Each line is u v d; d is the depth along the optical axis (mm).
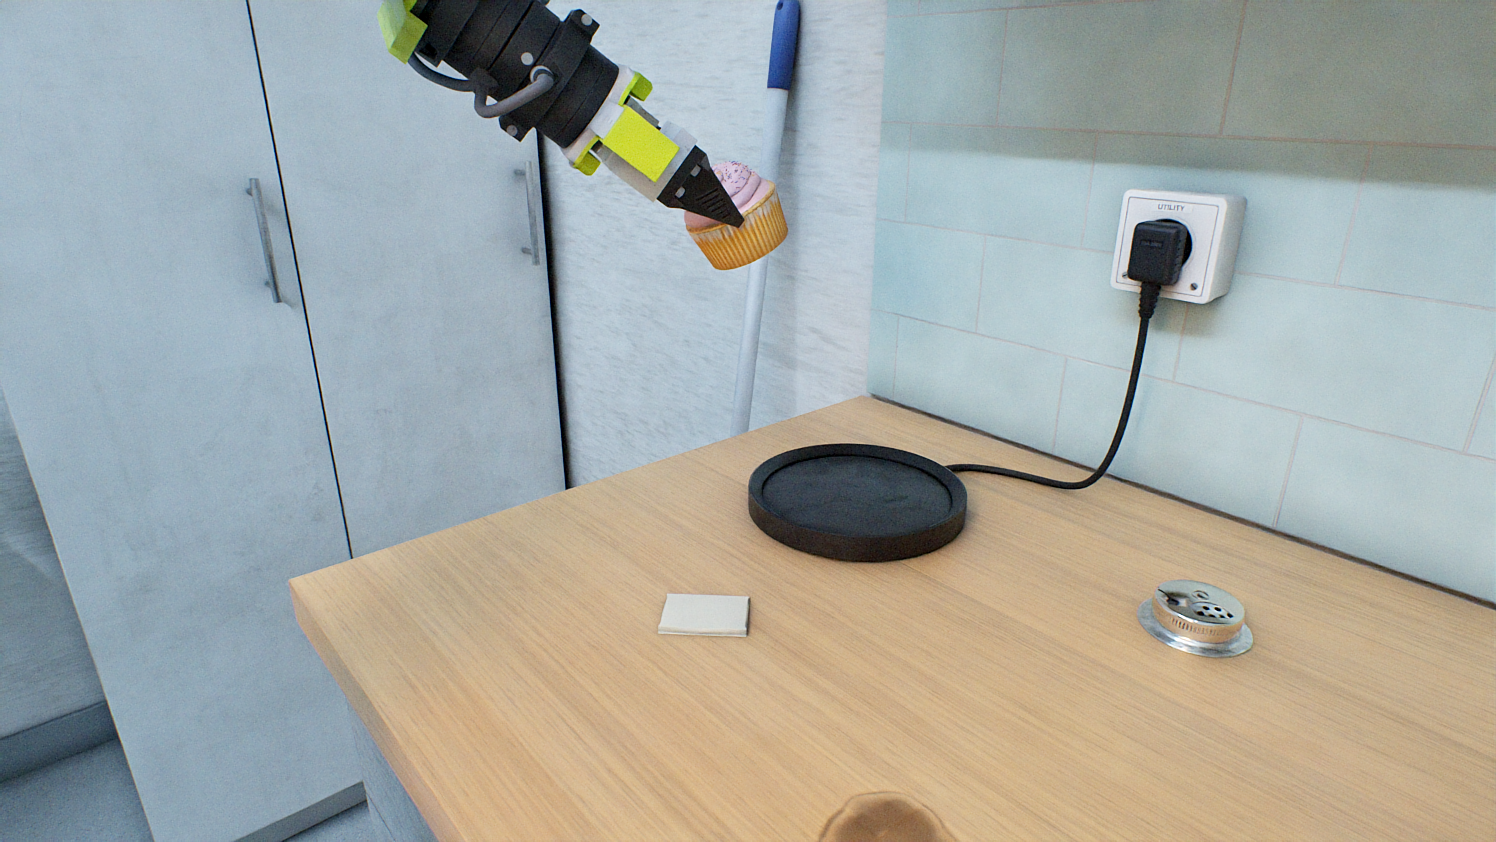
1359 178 594
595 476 1588
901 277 923
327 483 1348
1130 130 704
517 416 1538
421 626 570
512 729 479
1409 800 431
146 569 1214
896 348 953
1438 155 558
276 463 1289
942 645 551
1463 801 430
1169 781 443
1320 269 625
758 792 436
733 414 1072
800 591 611
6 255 1020
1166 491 755
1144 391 749
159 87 1069
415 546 669
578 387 1555
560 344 1568
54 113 1012
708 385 1250
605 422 1510
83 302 1081
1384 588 614
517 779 444
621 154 418
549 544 673
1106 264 747
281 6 1129
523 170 1391
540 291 1497
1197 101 660
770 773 448
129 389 1140
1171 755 460
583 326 1487
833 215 985
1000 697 504
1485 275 555
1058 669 528
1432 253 573
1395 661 535
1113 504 737
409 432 1414
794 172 1016
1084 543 674
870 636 560
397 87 1251
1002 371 855
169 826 1336
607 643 553
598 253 1393
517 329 1489
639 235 1292
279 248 1210
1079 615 582
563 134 476
